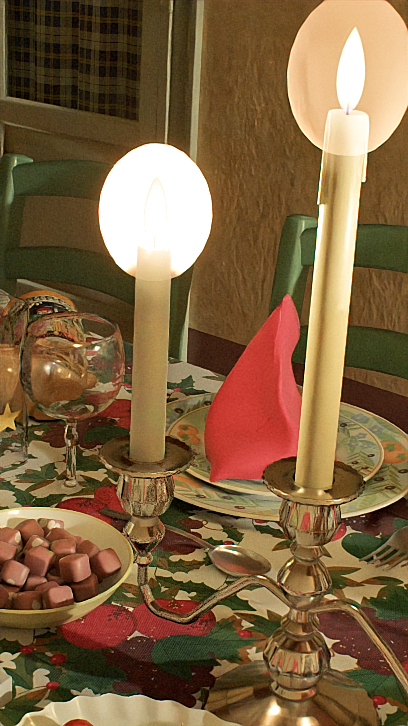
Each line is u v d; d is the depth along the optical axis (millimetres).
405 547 949
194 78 2865
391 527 984
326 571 701
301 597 692
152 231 649
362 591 889
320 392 651
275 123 2776
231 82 2826
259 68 2765
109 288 1737
